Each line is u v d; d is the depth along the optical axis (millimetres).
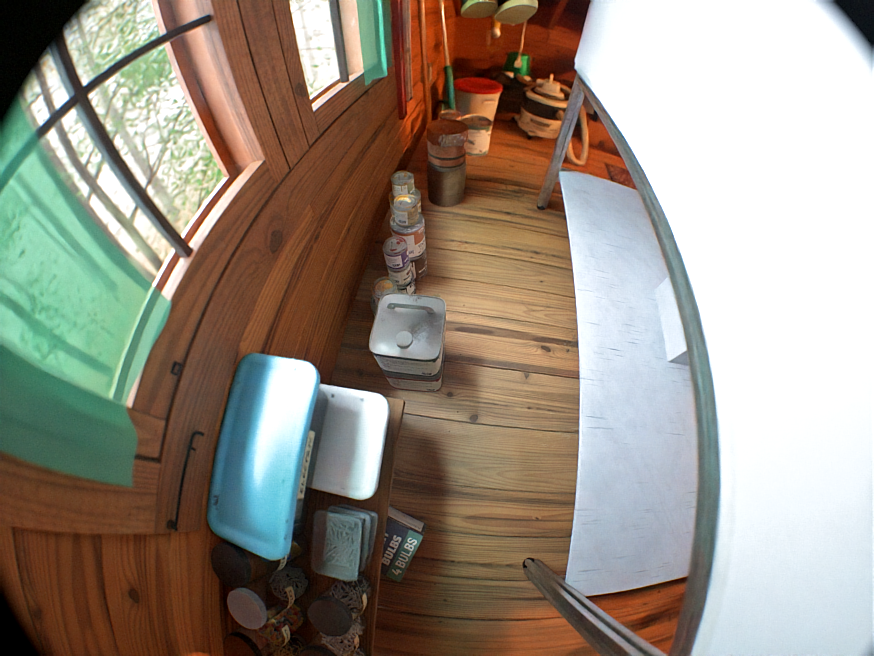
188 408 305
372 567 528
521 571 711
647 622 617
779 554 92
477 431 865
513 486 808
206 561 308
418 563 709
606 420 657
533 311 1030
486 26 1385
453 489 798
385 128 896
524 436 866
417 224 836
